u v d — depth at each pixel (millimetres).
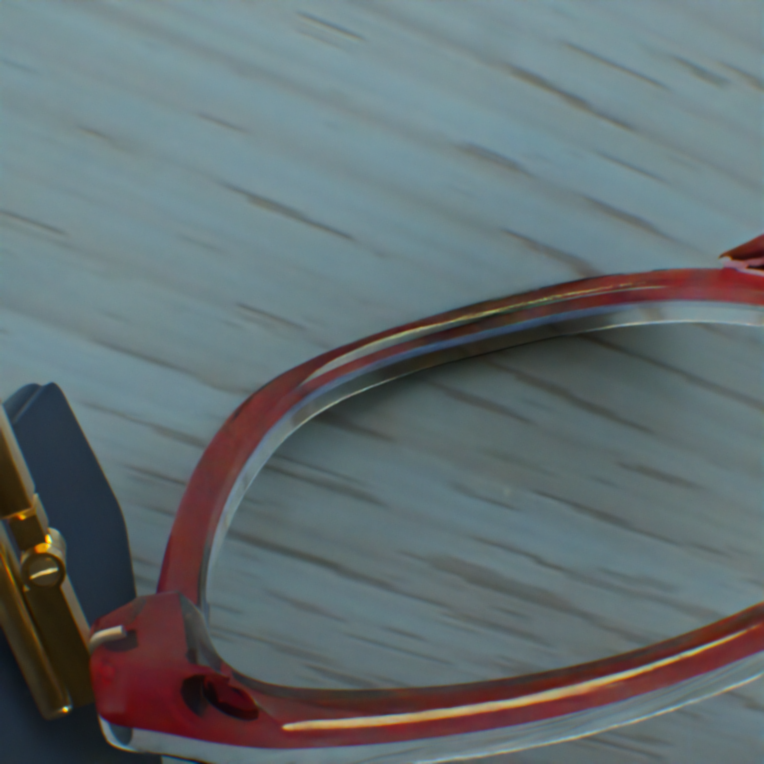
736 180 130
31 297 124
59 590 90
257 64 120
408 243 127
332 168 124
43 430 110
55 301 124
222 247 125
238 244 125
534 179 127
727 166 129
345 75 121
